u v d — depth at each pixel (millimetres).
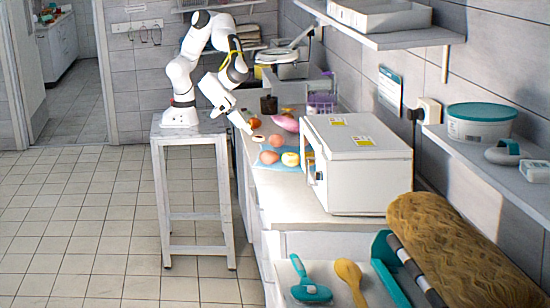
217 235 3263
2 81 5022
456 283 1121
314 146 1796
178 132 2780
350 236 1699
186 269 2977
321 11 2137
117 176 4280
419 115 1658
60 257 3263
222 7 4113
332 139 1751
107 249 3274
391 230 1483
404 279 1460
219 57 4499
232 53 2278
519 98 1267
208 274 2911
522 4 1233
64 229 3582
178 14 4464
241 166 2990
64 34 8151
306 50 2747
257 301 2664
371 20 1627
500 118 1211
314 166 2035
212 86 2258
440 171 1678
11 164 4867
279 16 4214
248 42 4205
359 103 2384
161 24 4506
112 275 3014
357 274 1447
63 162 4731
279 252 1784
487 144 1239
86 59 9119
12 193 4255
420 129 1789
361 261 1716
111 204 3831
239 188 3289
